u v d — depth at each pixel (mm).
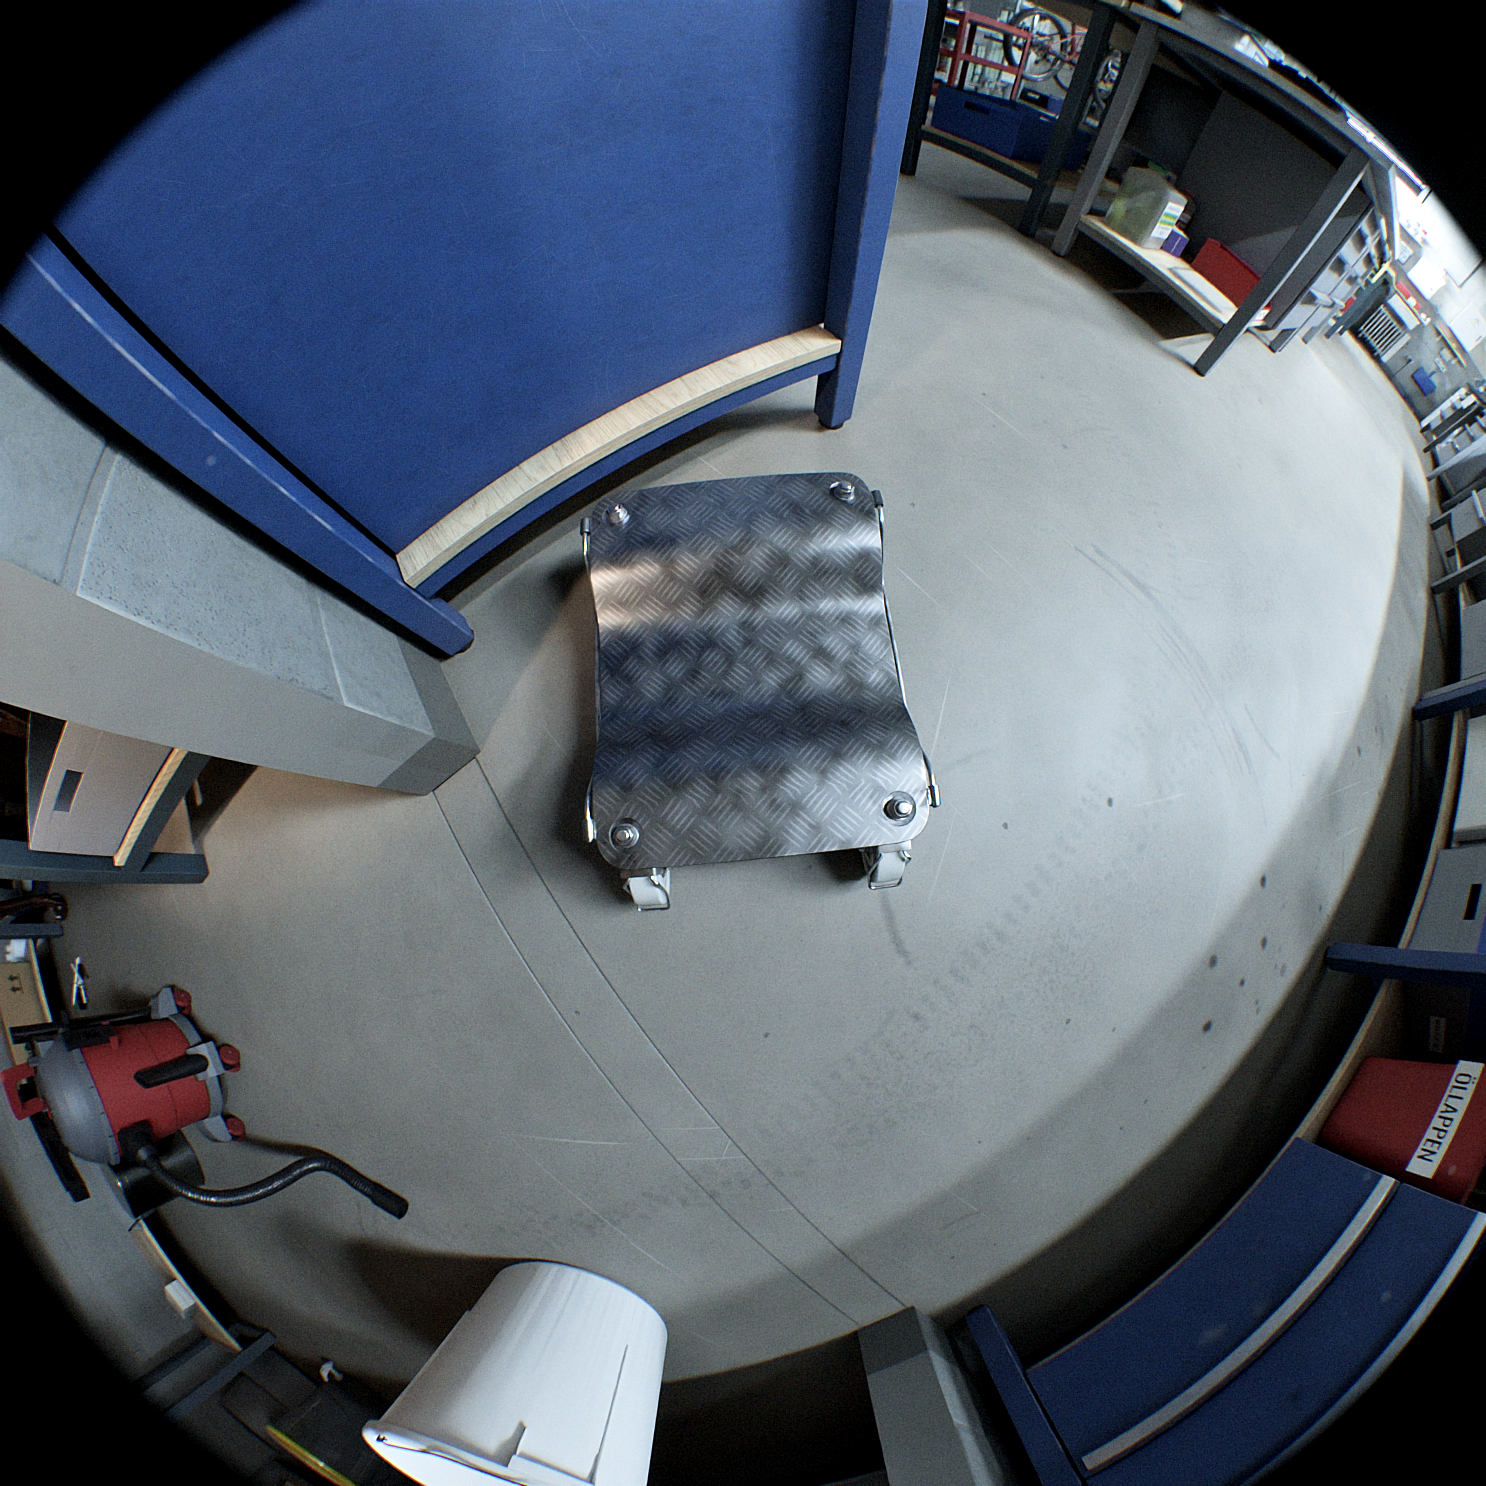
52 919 504
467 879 541
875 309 681
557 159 164
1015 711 562
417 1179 470
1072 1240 438
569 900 537
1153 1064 484
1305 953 492
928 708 564
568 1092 501
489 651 583
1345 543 623
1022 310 694
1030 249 755
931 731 560
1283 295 430
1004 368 657
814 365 485
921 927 527
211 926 526
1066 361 668
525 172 163
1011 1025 505
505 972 524
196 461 159
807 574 482
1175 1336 165
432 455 354
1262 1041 473
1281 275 289
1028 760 553
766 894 536
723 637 493
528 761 561
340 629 366
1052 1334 391
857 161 231
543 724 568
